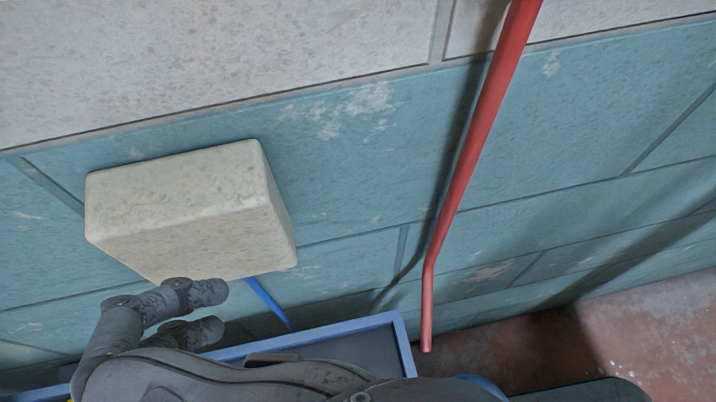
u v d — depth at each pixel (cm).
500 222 51.7
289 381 9.3
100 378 11.8
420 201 41.4
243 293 54.4
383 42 22.7
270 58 22.0
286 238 31.0
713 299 130.8
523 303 110.8
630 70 29.6
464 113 30.0
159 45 19.8
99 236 24.7
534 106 31.1
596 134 37.0
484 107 26.3
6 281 37.5
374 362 55.8
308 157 30.7
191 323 18.9
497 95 25.1
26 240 32.2
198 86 22.6
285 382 9.3
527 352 126.7
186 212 25.0
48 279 38.9
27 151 23.9
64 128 23.0
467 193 42.1
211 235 27.3
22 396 53.9
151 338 17.7
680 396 121.0
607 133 37.3
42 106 21.4
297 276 53.1
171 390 10.4
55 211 29.7
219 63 21.5
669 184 53.1
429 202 42.1
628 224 65.4
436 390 7.4
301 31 20.9
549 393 104.2
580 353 126.2
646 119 36.5
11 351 55.5
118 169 26.1
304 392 8.9
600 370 124.2
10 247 32.6
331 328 56.3
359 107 27.0
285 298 60.3
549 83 29.0
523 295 100.2
